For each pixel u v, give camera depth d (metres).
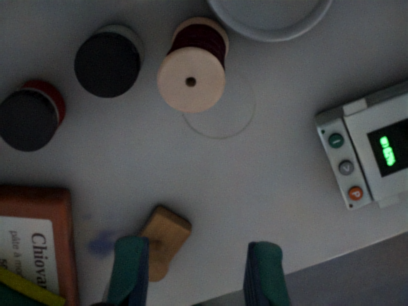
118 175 0.550
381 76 0.503
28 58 0.514
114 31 0.478
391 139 0.491
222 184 0.547
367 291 1.477
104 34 0.466
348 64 0.501
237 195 0.550
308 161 0.534
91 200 0.561
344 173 0.501
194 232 0.566
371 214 0.550
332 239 0.561
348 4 0.482
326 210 0.551
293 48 0.499
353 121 0.488
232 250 0.571
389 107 0.482
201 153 0.537
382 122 0.487
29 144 0.498
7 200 0.535
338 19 0.488
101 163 0.546
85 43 0.464
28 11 0.499
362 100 0.482
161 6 0.492
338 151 0.498
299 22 0.479
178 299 0.595
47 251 0.551
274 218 0.557
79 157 0.546
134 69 0.470
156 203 0.558
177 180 0.548
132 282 0.232
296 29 0.475
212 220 0.561
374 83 0.505
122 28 0.489
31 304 0.546
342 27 0.490
